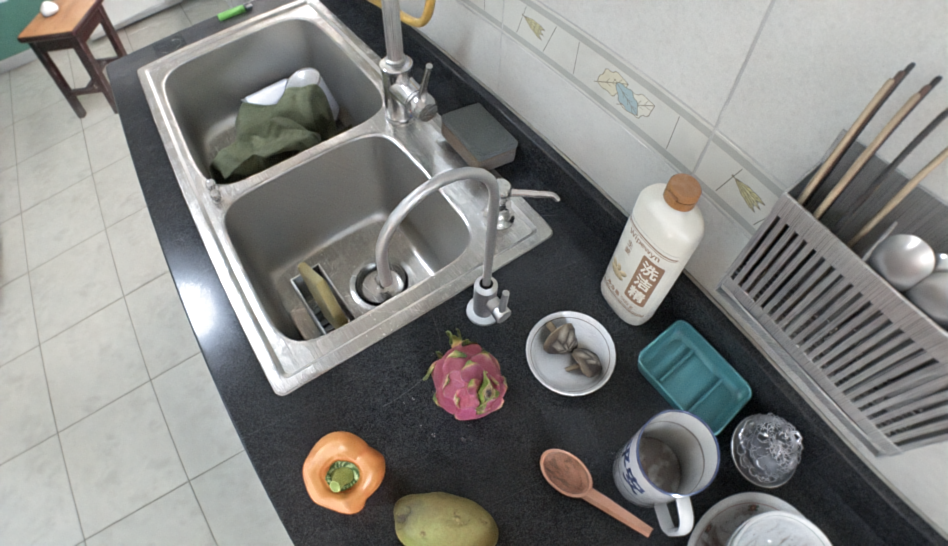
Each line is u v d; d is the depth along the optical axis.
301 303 0.882
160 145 0.826
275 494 0.522
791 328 0.409
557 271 0.675
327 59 1.060
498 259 0.683
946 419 0.313
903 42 0.289
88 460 1.226
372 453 0.492
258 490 1.204
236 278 0.678
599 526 0.499
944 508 0.414
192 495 1.190
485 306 0.607
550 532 0.498
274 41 1.062
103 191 1.775
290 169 0.790
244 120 1.032
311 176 0.825
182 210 0.744
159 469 1.223
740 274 0.439
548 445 0.551
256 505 1.183
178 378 1.370
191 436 1.278
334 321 0.706
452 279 0.675
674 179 0.468
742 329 0.556
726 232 0.519
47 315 1.479
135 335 1.445
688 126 0.497
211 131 1.110
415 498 0.487
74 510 1.151
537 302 0.651
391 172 0.882
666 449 0.540
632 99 0.548
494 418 0.570
